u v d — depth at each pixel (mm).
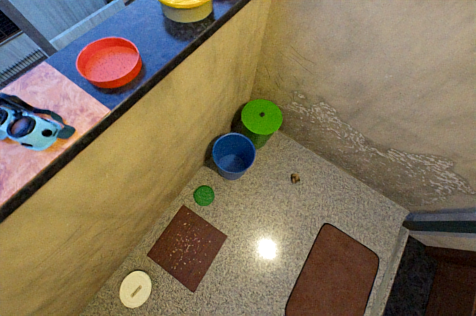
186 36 479
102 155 467
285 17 750
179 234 1119
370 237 1153
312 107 1029
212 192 1226
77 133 368
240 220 1169
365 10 588
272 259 1095
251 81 1120
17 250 419
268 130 1065
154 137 611
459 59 547
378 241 1146
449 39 528
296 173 1251
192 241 1107
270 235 1142
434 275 1084
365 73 731
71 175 423
